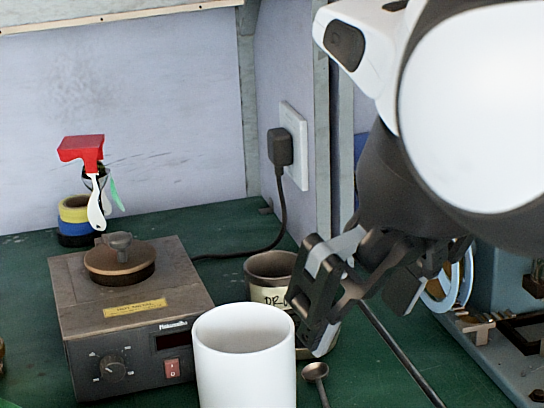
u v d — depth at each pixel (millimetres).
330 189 1034
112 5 865
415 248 484
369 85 435
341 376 851
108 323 812
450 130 272
